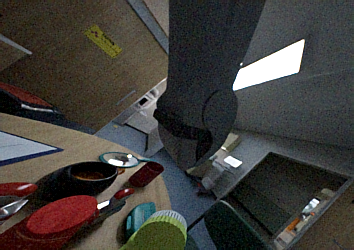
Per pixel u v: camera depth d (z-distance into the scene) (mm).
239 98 1796
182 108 51
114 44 958
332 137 1382
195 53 51
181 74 57
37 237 77
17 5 667
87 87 1011
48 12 729
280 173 2592
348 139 1270
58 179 155
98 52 934
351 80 803
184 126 55
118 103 1165
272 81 1180
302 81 1005
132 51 1042
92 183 177
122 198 156
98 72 997
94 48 911
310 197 2000
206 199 1739
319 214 1129
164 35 1138
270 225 2049
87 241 141
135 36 1000
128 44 1003
